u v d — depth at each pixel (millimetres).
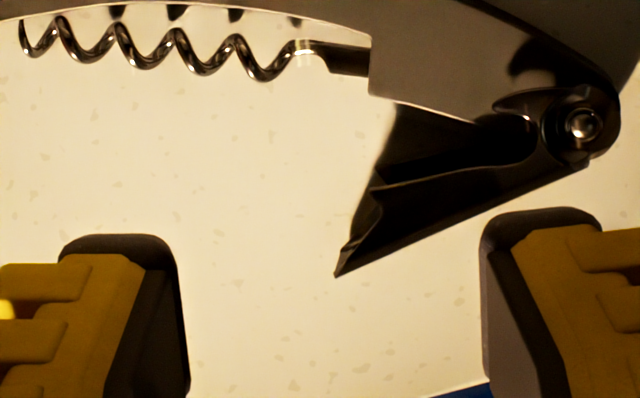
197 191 240
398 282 237
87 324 143
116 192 243
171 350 153
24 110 242
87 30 237
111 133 241
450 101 218
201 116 237
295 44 225
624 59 223
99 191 243
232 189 239
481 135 229
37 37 239
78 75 239
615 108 213
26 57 240
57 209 245
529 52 215
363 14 218
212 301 244
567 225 152
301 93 233
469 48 216
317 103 233
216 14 233
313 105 233
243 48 224
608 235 148
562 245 148
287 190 237
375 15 217
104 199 243
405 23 217
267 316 243
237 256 241
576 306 138
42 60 240
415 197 219
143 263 154
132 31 236
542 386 129
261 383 246
